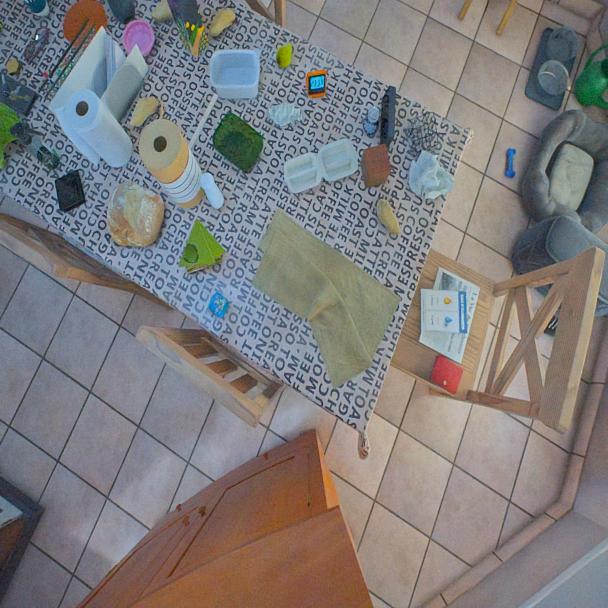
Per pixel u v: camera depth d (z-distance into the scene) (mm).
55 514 1784
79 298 1947
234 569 674
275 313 1140
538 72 2118
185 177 1049
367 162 1126
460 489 1783
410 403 1847
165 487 1798
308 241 1173
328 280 1141
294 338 1128
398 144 1222
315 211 1189
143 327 953
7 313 1937
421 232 1174
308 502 840
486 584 1608
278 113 1237
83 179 1215
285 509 896
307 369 1113
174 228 1186
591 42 2111
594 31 2086
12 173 1220
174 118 1245
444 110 2091
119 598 872
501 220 1988
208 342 1343
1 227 1049
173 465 1813
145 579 878
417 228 1177
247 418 913
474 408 1840
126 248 1177
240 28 1296
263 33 1291
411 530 1757
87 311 1934
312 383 1106
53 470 1817
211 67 1197
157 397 1864
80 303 1941
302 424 1837
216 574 673
